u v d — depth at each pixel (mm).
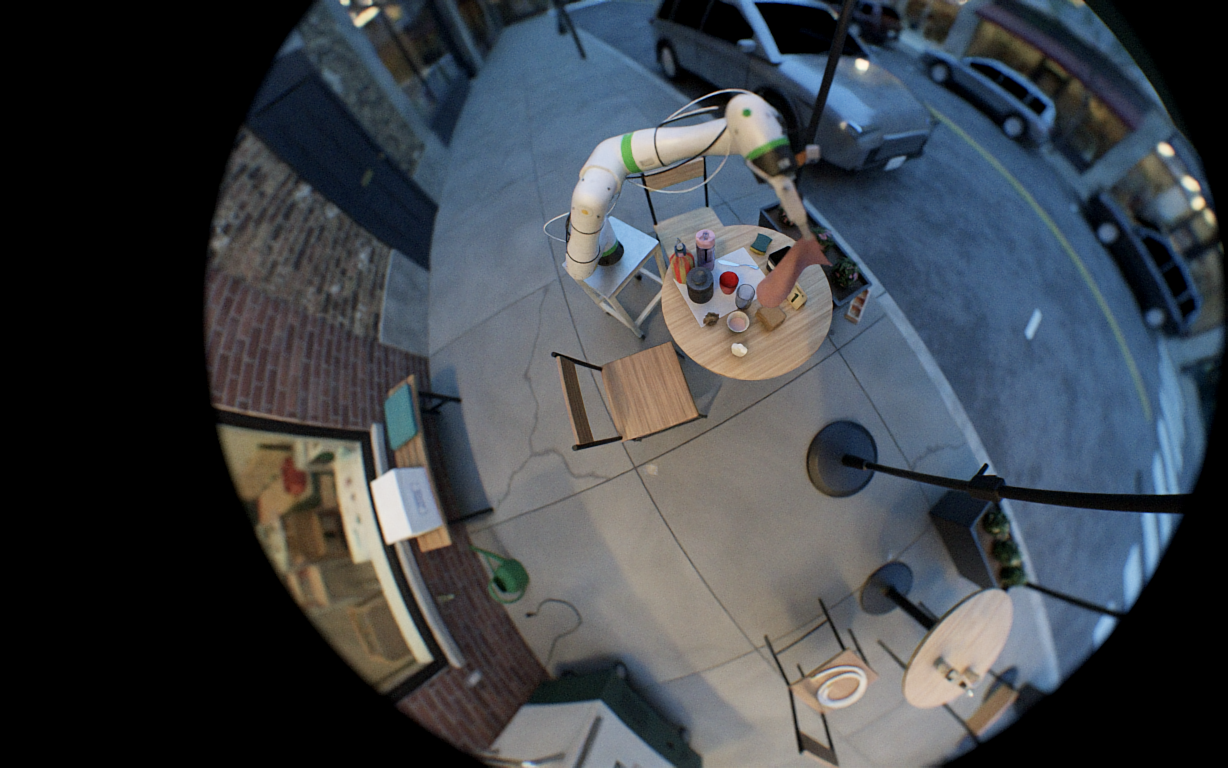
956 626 458
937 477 688
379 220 1339
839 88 1701
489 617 780
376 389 993
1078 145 4553
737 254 1119
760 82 2065
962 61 3935
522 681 553
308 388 509
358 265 1073
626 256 1215
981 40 5322
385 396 1048
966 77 4130
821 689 531
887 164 2145
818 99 1101
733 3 1792
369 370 985
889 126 1744
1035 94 2885
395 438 924
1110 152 2767
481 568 1017
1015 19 3019
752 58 1996
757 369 934
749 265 1086
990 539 851
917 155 2257
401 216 1641
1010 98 3470
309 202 616
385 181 1427
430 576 664
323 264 751
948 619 485
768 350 962
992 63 3352
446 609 595
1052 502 269
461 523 1127
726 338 977
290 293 488
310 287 637
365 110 1062
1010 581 624
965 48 5442
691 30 2427
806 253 624
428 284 1882
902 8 6487
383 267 1343
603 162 621
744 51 1790
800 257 623
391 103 1446
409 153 1844
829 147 1945
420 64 3659
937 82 4956
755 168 460
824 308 1029
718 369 933
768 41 1794
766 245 1108
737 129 477
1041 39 2691
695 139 608
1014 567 678
